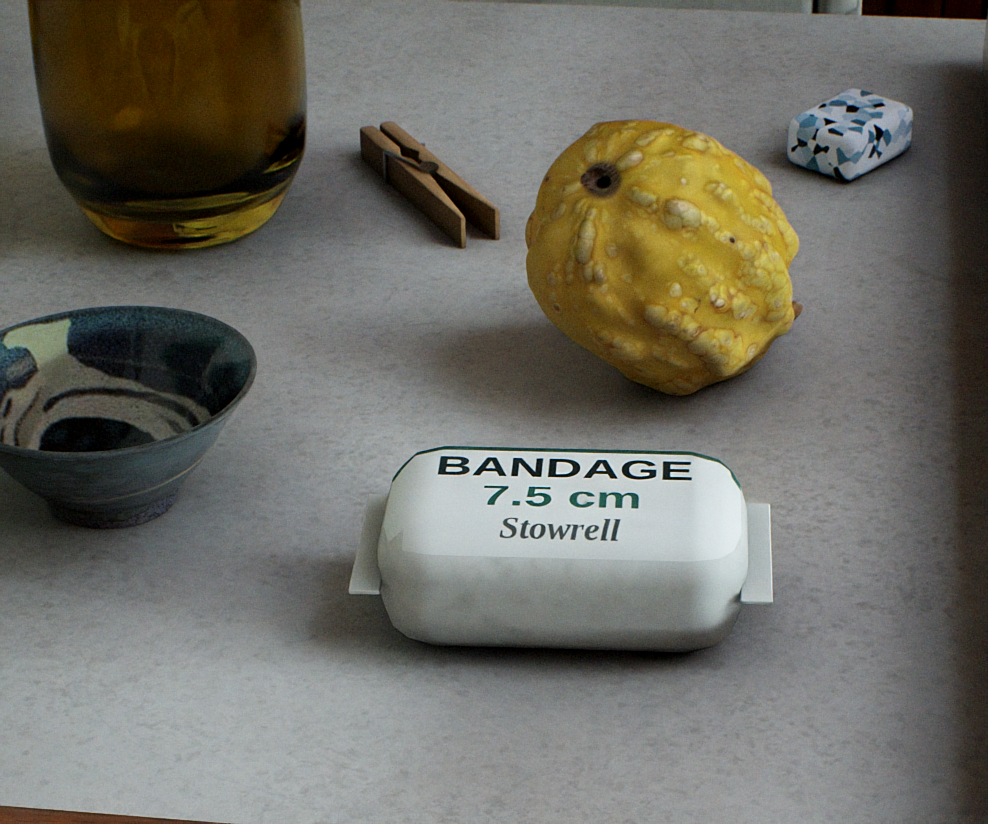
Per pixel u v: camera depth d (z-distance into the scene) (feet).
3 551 2.000
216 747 1.788
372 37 2.847
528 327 2.284
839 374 2.204
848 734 1.786
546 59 2.786
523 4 2.918
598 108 2.675
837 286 2.337
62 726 1.812
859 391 2.179
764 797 1.731
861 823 1.706
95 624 1.915
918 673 1.844
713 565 1.795
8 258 2.417
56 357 2.089
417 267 2.385
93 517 2.014
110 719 1.818
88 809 1.735
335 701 1.830
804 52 2.787
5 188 2.544
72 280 2.377
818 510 2.026
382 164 2.535
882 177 2.525
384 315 2.308
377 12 2.907
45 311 2.328
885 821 1.708
